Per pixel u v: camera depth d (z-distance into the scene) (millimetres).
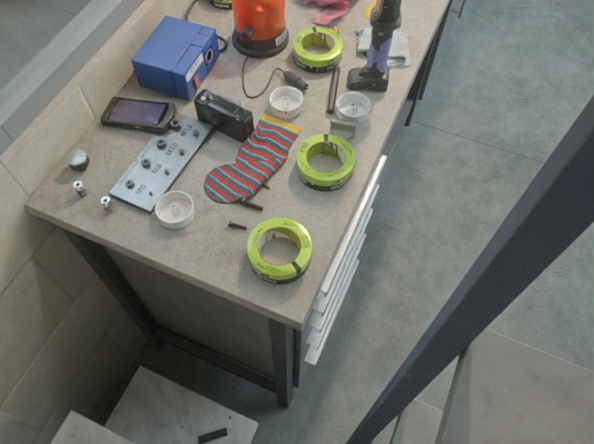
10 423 1221
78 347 1391
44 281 1147
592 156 262
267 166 1019
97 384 1579
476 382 507
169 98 1136
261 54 1189
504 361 517
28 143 953
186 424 1438
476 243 2008
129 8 1114
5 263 1010
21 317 1116
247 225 963
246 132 1037
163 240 949
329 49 1213
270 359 1421
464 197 2121
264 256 929
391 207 2100
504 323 1837
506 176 2174
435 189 2144
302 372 1490
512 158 2224
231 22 1269
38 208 989
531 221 322
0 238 973
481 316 451
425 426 822
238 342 1420
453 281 1925
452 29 2667
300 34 1185
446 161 2220
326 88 1147
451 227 2047
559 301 1878
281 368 1269
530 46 2593
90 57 1055
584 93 2419
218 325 1362
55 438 1191
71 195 1004
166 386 1493
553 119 2337
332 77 1146
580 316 1848
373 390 1721
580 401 496
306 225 962
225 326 1339
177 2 1243
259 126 1081
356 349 1795
